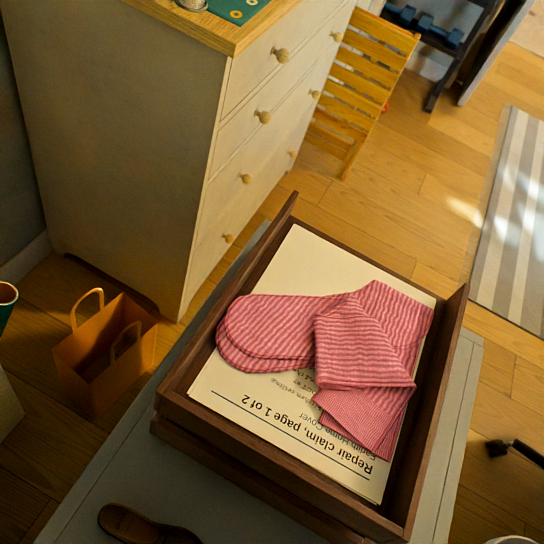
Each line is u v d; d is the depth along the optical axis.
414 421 0.512
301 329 0.535
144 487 0.500
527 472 1.393
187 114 0.812
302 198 1.823
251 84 0.870
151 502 0.494
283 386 0.500
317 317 0.538
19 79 0.943
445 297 1.711
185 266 1.149
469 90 2.427
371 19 1.447
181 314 1.373
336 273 0.607
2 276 1.265
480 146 2.350
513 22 2.144
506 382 1.561
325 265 0.610
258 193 1.512
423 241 1.852
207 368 0.490
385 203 1.926
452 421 0.636
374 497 0.457
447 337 0.552
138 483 0.501
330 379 0.497
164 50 0.742
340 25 1.338
